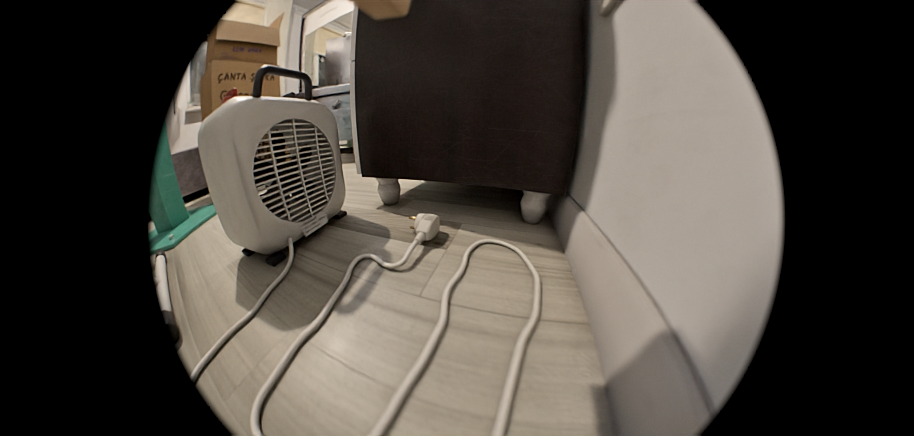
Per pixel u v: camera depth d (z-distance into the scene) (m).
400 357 0.127
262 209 0.171
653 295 0.094
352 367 0.112
